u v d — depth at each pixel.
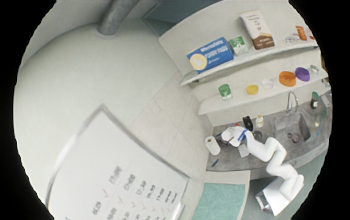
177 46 0.790
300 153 0.258
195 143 0.870
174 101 0.771
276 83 0.512
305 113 0.359
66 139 0.214
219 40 0.490
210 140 0.947
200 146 0.930
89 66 0.332
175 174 0.581
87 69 0.324
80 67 0.294
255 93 0.617
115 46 0.455
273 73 0.548
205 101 1.022
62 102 0.222
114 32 0.416
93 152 0.285
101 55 0.384
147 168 0.450
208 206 0.574
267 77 0.608
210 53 0.573
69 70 0.248
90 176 0.237
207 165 0.930
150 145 0.518
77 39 0.256
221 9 0.416
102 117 0.351
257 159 0.617
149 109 0.573
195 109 1.011
